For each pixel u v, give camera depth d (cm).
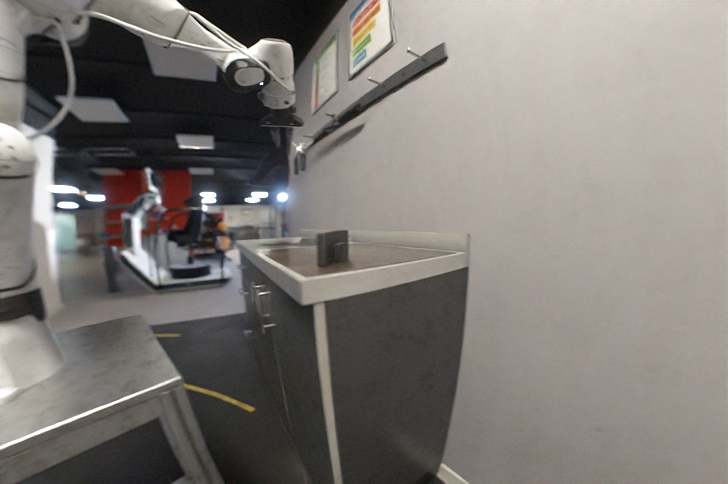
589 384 32.5
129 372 24.5
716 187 17.3
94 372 22.3
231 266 538.3
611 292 30.9
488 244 53.5
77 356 24.6
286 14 136.1
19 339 16.2
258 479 60.7
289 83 51.9
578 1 26.8
